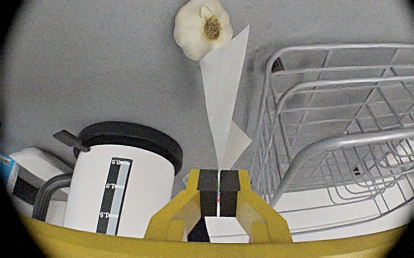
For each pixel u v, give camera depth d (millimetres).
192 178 94
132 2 154
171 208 76
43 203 252
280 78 225
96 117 262
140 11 160
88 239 53
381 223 459
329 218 490
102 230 197
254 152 306
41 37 168
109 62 197
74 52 185
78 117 261
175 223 69
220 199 89
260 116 237
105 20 163
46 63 191
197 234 268
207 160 372
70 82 213
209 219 517
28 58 183
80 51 184
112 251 50
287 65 211
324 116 284
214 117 128
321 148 100
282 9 165
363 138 97
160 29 174
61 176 280
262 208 76
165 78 217
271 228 67
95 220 201
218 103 126
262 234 65
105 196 217
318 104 263
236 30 178
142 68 205
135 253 50
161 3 157
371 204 498
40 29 161
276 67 188
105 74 208
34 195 465
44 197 257
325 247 52
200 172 98
